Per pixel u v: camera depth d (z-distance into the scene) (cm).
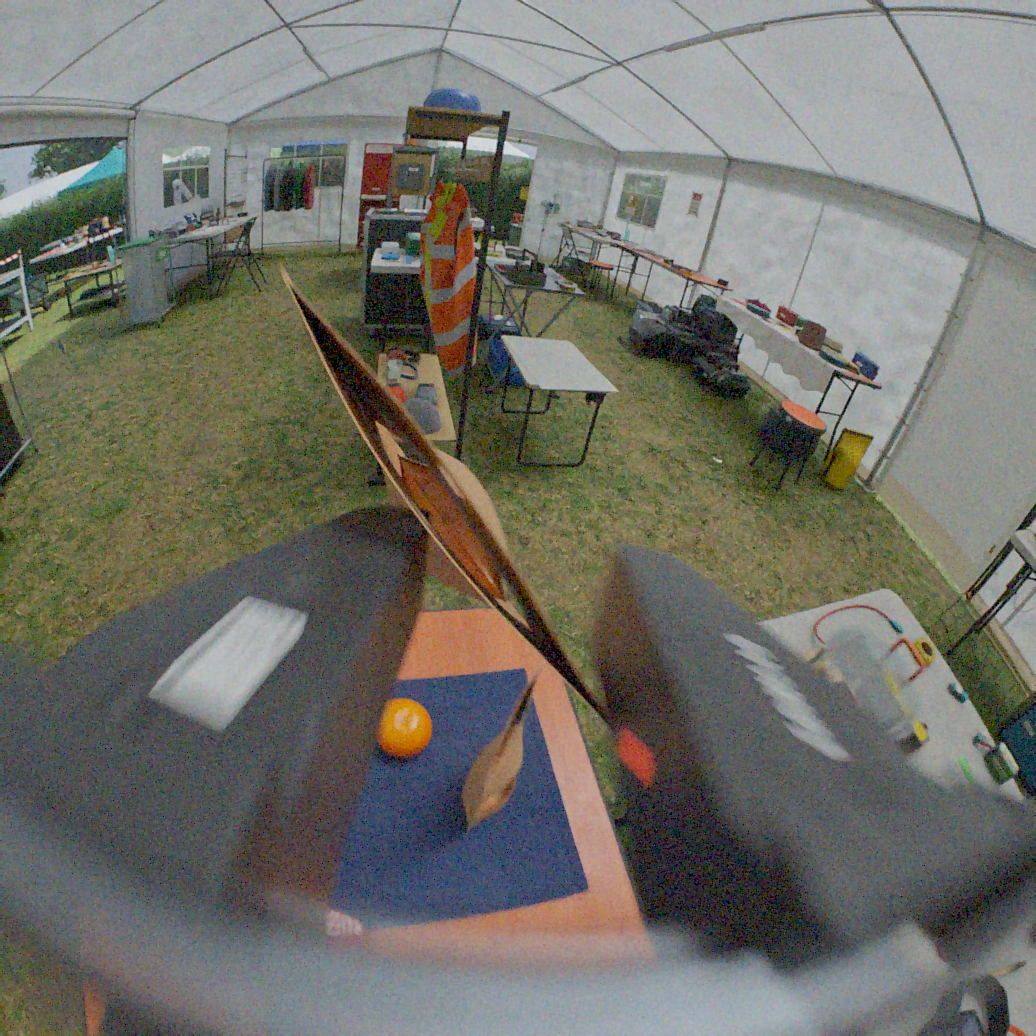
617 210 610.0
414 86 458.3
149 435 194.6
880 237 231.1
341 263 526.8
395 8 249.1
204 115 335.0
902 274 222.5
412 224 268.9
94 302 372.3
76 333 298.5
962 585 201.8
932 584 206.8
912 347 228.6
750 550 201.6
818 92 169.0
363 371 8.2
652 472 237.9
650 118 388.5
